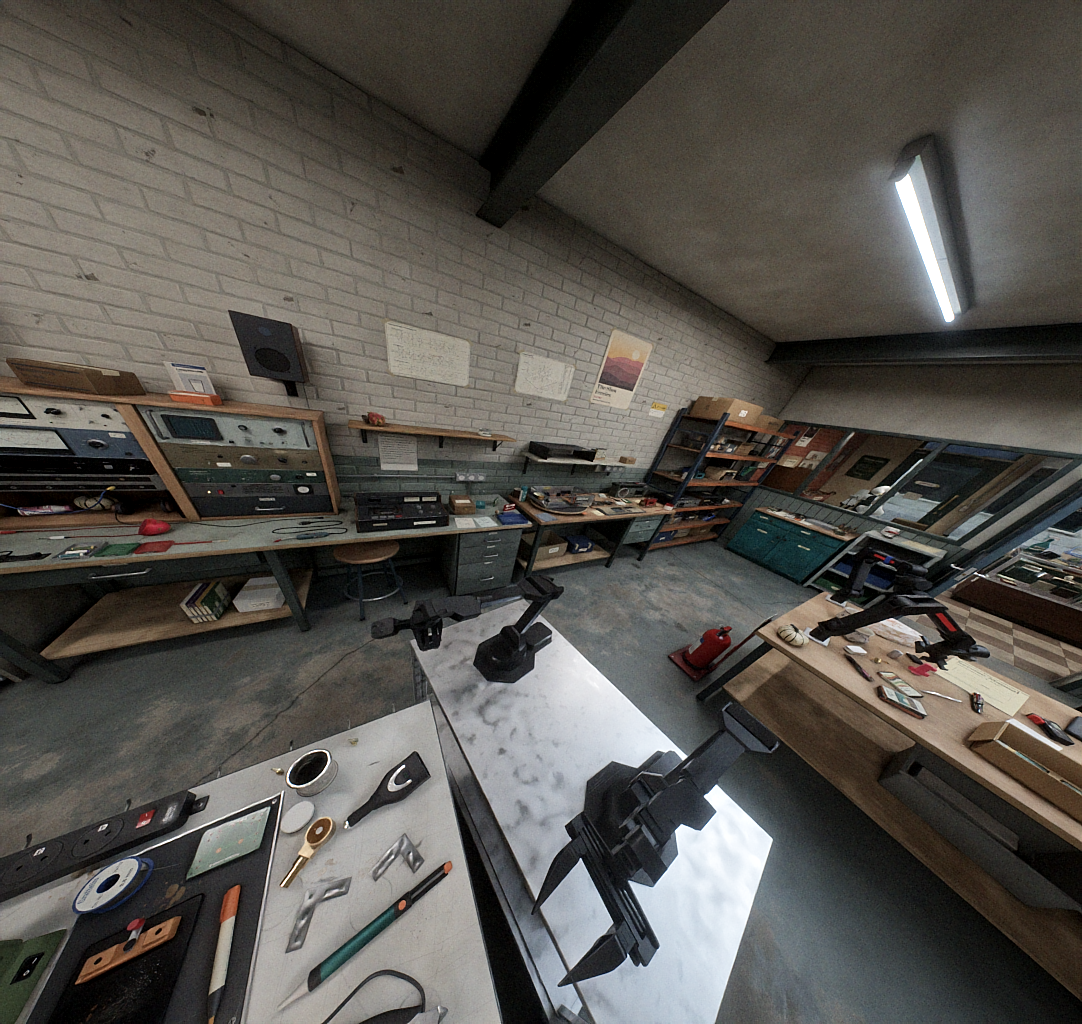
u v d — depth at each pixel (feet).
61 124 2.626
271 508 4.563
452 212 4.077
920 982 2.803
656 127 3.032
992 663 7.919
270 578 5.366
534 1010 2.362
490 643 3.066
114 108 2.683
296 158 3.267
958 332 6.178
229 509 4.314
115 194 2.932
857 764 4.149
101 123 2.699
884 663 3.961
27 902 1.278
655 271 5.877
